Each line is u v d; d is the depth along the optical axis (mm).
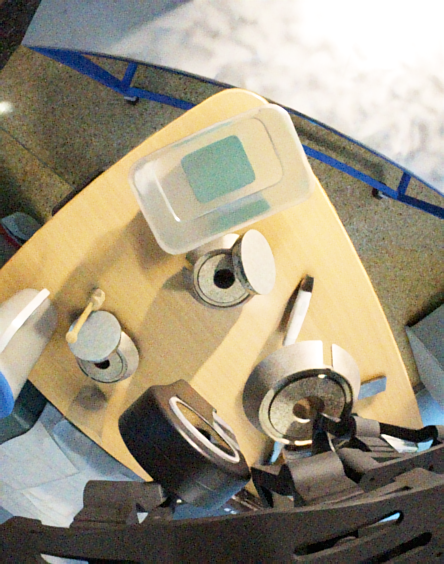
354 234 1276
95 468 749
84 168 1158
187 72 373
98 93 1056
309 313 447
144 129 1117
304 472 105
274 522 64
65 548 59
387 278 1348
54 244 404
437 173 420
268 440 536
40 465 712
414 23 329
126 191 384
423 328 1309
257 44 358
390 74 367
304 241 411
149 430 148
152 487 126
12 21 883
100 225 398
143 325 448
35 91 1028
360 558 60
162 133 361
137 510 108
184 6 334
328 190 1212
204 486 139
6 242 962
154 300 435
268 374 235
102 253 410
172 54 361
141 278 424
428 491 66
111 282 425
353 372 236
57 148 1122
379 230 1271
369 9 328
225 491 145
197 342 459
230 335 456
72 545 60
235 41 356
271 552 62
